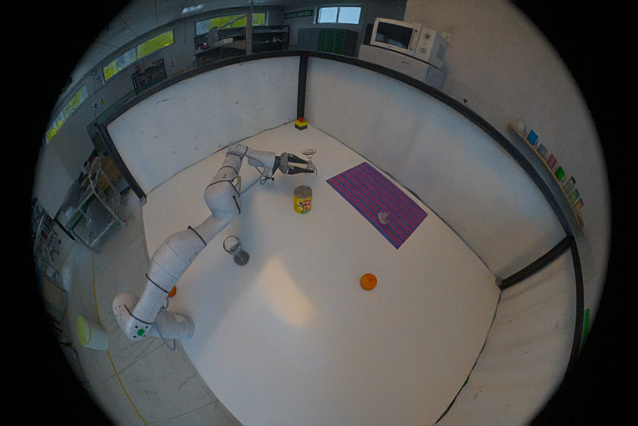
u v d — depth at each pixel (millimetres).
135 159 580
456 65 763
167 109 566
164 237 630
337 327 539
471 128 503
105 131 304
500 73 501
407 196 919
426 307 590
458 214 771
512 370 197
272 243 690
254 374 412
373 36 755
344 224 775
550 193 267
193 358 393
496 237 619
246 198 801
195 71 512
